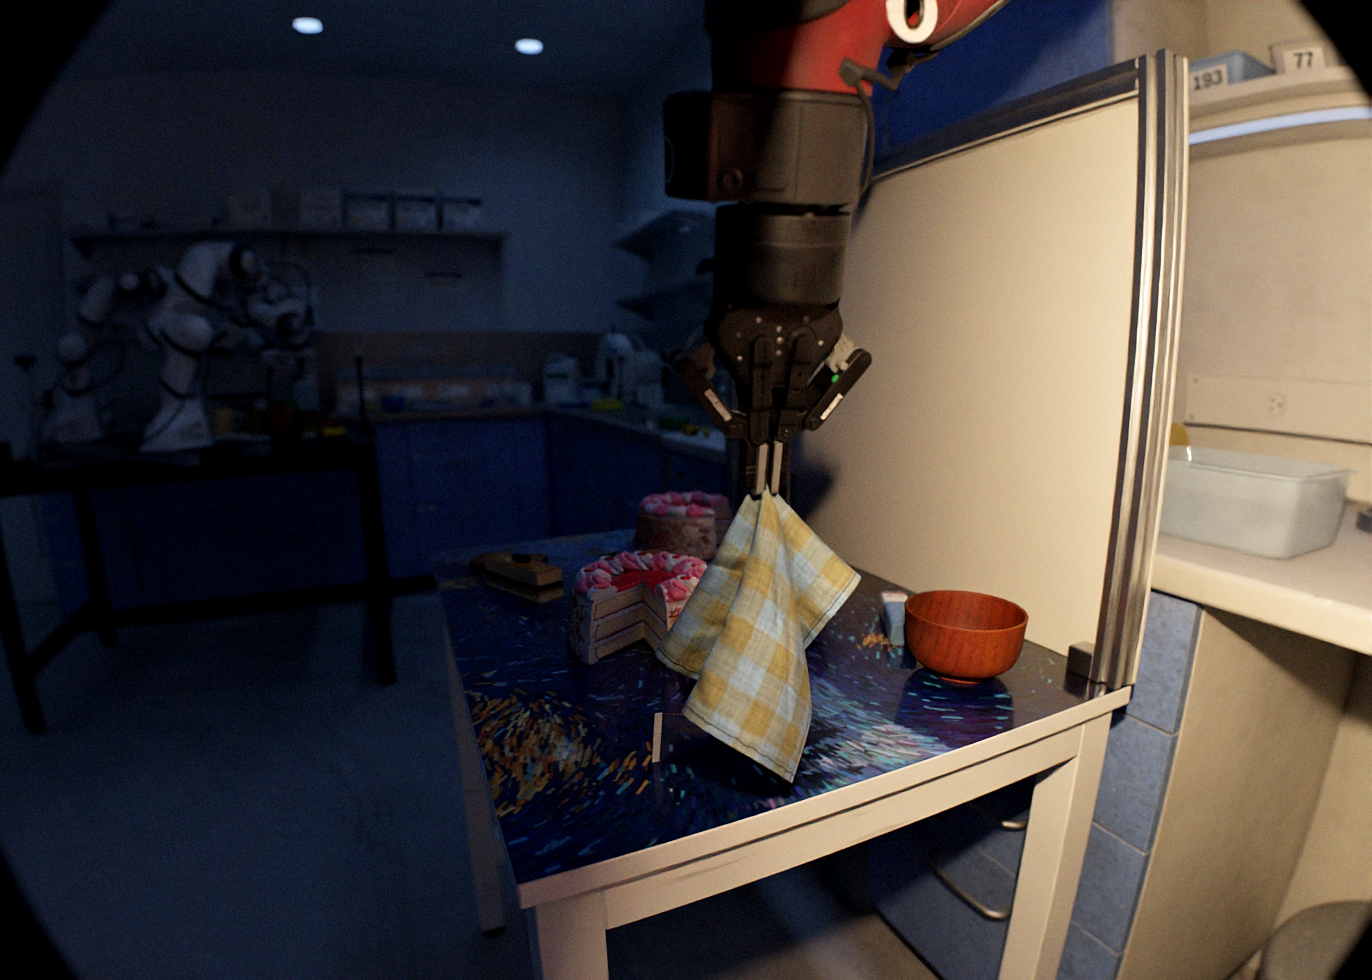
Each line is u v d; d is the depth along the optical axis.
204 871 1.396
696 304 3.149
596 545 1.191
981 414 0.798
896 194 0.889
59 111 2.676
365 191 3.237
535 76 3.438
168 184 2.998
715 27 0.308
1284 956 0.679
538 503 3.464
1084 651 0.666
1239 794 0.814
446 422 3.207
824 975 1.194
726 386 1.328
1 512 2.916
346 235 3.387
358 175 3.363
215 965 1.144
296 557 3.035
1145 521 0.612
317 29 2.719
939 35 0.372
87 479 1.850
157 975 1.090
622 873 0.432
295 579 3.050
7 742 1.800
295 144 3.208
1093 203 0.634
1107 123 0.606
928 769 0.537
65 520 2.594
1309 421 0.951
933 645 0.645
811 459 1.134
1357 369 0.927
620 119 3.863
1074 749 0.640
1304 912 0.746
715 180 0.325
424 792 1.751
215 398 2.846
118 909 1.238
